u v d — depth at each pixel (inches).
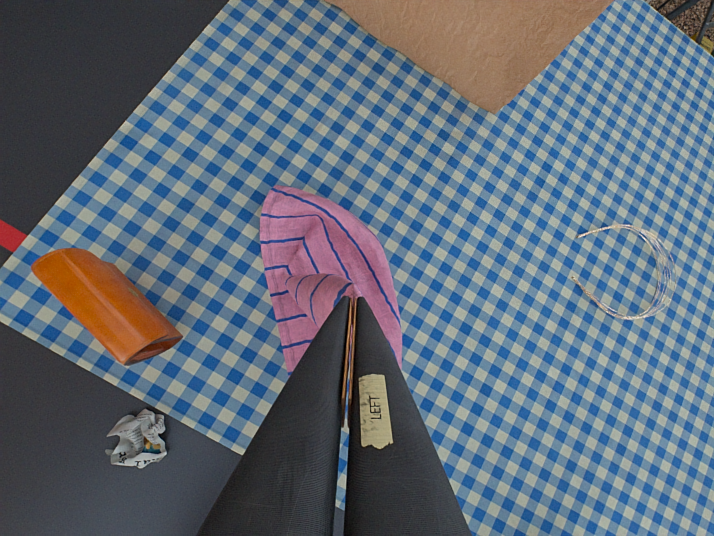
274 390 13.60
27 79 13.32
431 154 16.20
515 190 16.83
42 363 12.26
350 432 3.79
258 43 15.26
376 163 15.62
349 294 6.74
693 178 19.16
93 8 14.13
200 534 2.81
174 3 14.81
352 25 16.26
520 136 17.28
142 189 13.59
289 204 13.39
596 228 17.47
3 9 13.46
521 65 13.68
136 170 13.63
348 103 15.72
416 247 15.48
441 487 3.14
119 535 12.06
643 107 19.10
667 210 18.51
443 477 3.26
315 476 3.19
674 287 16.81
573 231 17.18
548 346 16.13
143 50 14.31
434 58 15.49
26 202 12.79
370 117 15.84
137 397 12.66
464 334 15.40
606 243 17.48
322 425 3.67
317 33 15.86
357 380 4.29
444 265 15.63
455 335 15.32
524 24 12.26
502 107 17.29
